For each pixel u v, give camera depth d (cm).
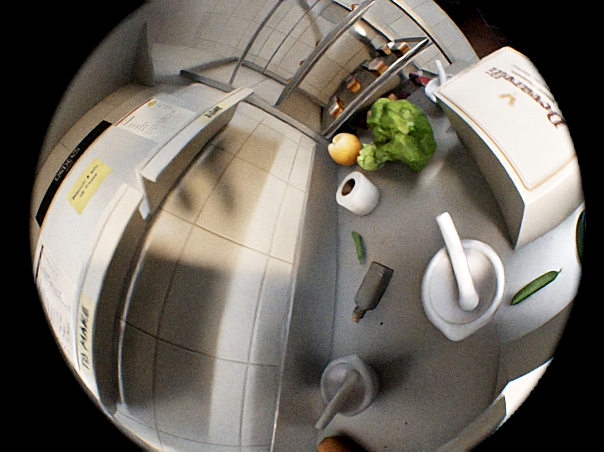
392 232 28.0
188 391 12.8
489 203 13.7
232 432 11.4
